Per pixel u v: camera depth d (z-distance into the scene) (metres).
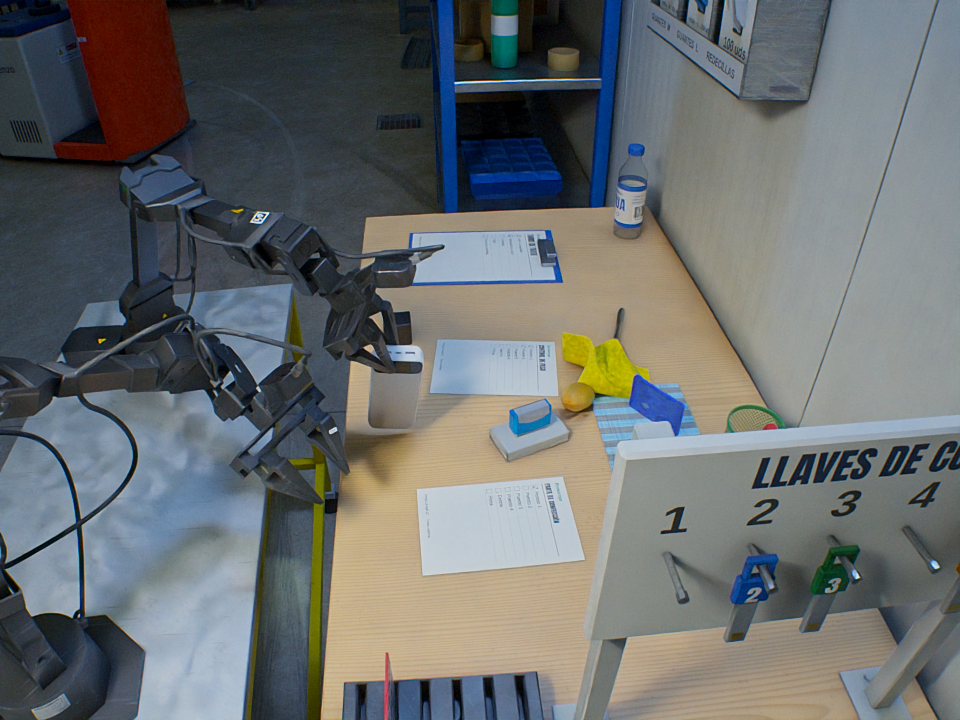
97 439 1.146
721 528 0.462
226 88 5.277
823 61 0.898
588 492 0.994
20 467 1.095
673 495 0.437
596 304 1.368
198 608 0.890
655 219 1.692
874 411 0.844
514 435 1.057
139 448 1.128
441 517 0.965
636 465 0.418
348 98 4.901
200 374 0.819
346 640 0.819
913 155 0.735
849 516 0.466
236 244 0.838
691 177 1.432
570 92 2.558
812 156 0.952
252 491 1.052
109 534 0.986
